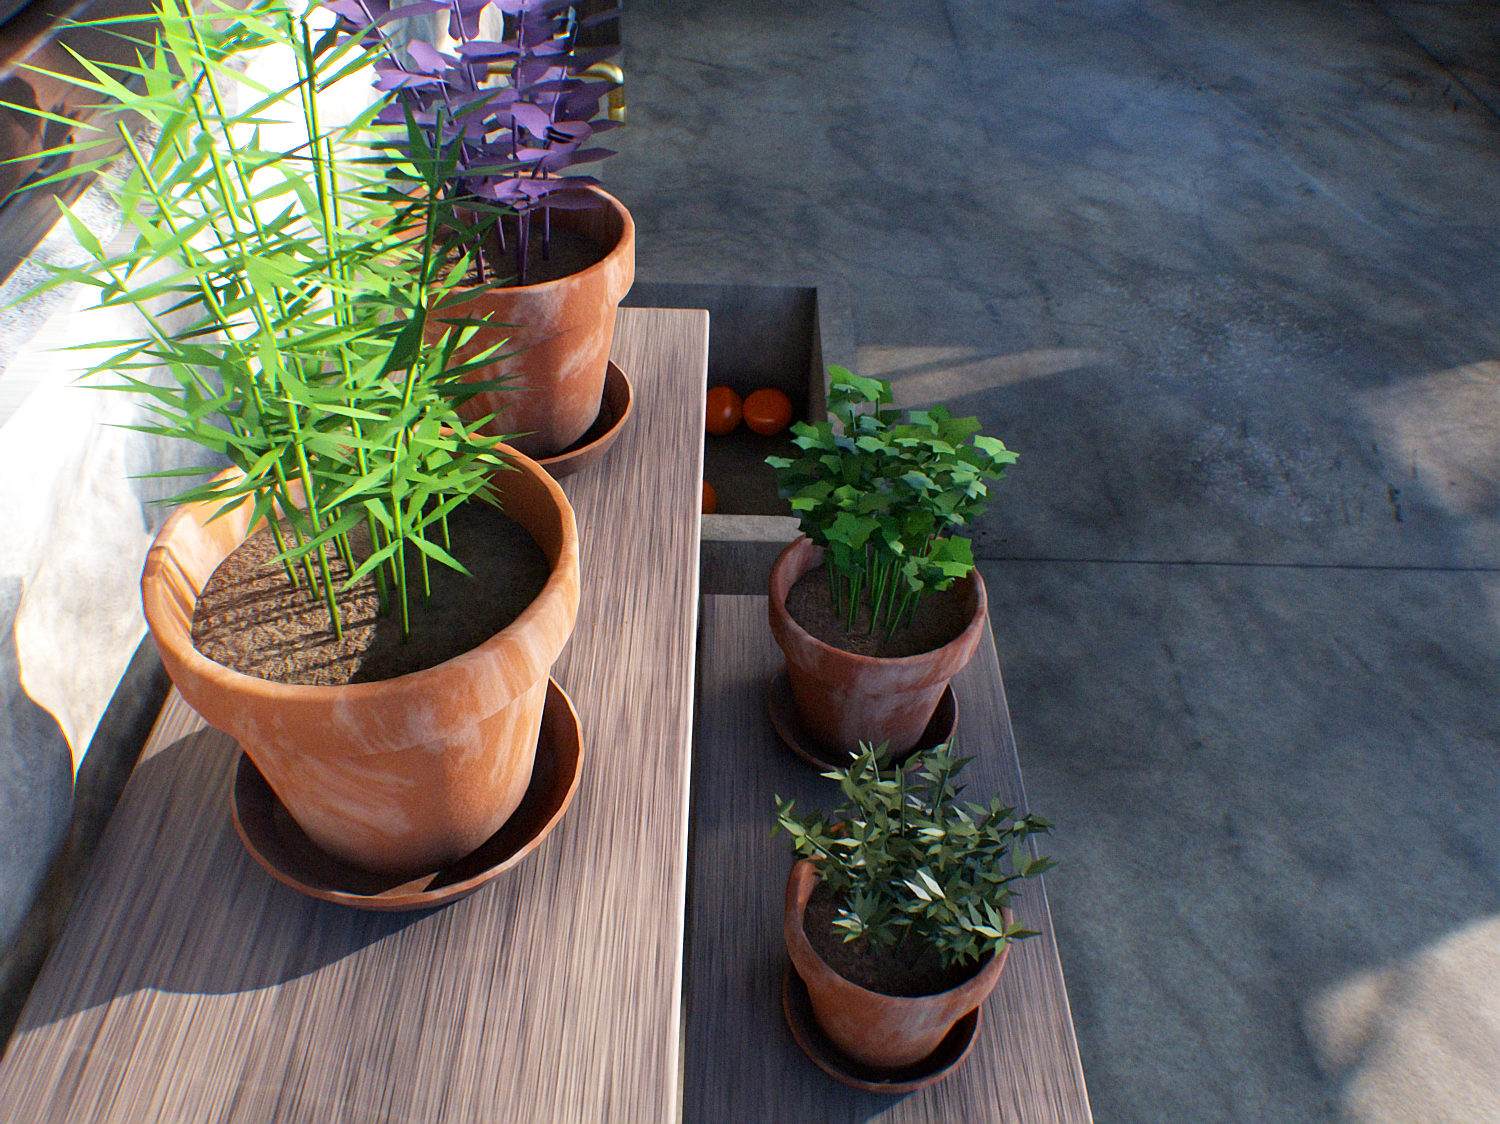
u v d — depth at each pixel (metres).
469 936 0.539
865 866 0.677
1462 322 2.326
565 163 0.652
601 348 0.748
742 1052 0.801
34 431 0.540
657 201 2.593
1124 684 1.614
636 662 0.663
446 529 0.513
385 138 1.107
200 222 0.347
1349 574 1.787
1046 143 2.871
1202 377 2.159
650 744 0.621
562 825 0.584
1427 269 2.475
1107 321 2.289
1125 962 1.316
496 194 0.675
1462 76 3.269
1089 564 1.786
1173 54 3.324
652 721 0.632
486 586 0.519
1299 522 1.872
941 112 2.986
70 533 0.598
